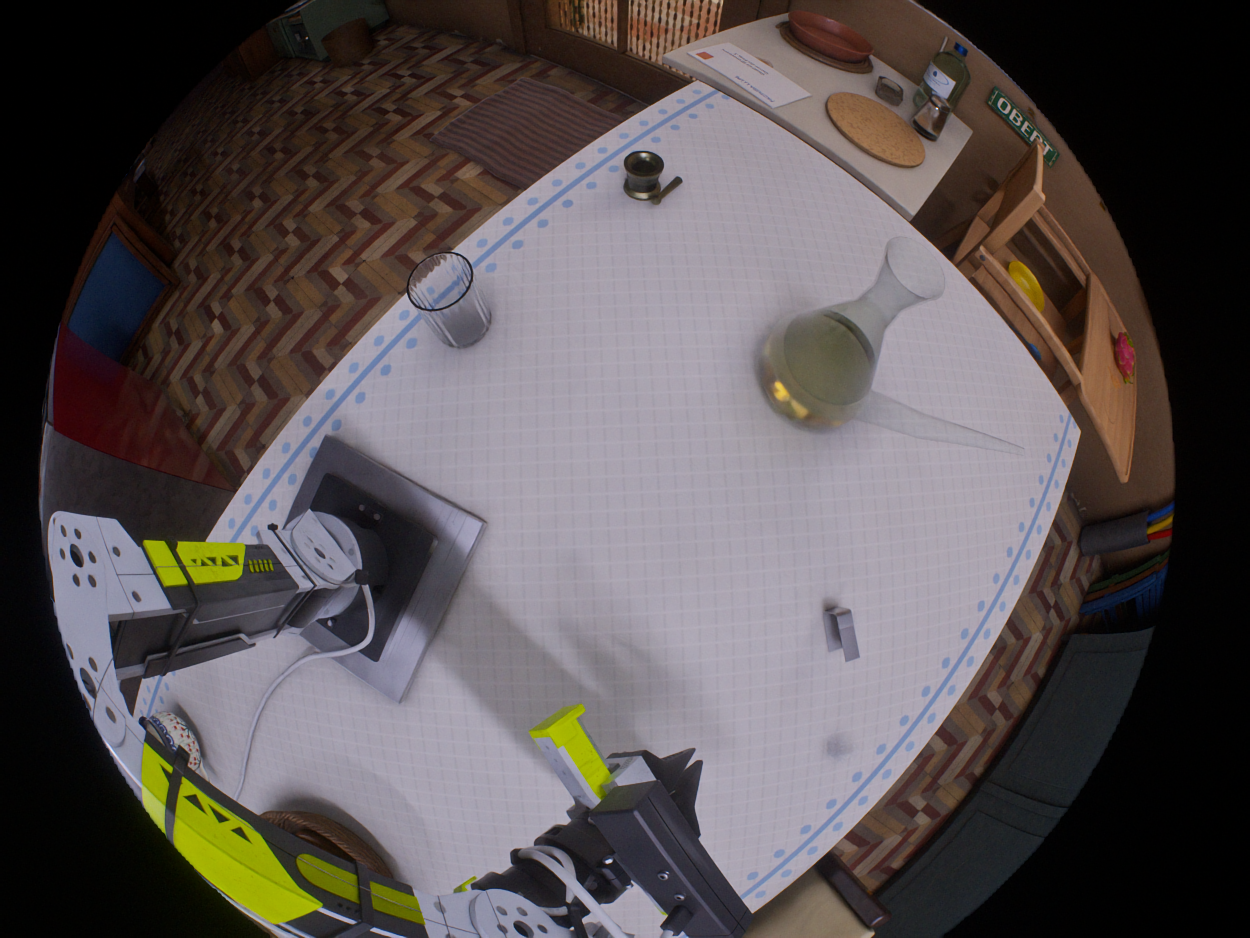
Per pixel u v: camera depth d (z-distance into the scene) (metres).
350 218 1.427
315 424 0.529
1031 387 0.533
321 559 0.352
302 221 1.435
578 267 0.555
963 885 0.667
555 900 0.211
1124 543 0.914
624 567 0.503
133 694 0.890
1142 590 0.770
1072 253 0.618
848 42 0.679
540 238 0.562
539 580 0.501
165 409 1.154
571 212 0.568
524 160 1.440
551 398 0.530
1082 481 1.150
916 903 0.787
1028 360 0.540
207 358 1.356
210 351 1.361
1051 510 0.505
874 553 0.502
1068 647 1.079
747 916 0.196
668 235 0.562
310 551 0.345
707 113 0.601
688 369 0.534
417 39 1.634
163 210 1.532
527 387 0.532
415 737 0.474
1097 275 0.629
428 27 1.645
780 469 0.517
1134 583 0.855
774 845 0.449
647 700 0.481
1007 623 1.196
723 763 0.468
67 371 0.541
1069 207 0.574
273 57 1.643
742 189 0.575
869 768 0.461
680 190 0.574
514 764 0.470
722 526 0.508
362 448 0.524
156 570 0.163
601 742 0.474
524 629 0.493
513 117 1.480
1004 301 0.758
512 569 0.503
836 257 0.559
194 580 0.188
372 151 1.481
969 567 0.497
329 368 1.337
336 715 0.476
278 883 0.087
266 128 1.567
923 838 1.081
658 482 0.516
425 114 1.508
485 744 0.474
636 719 0.478
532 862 0.238
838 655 0.485
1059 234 0.621
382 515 0.480
